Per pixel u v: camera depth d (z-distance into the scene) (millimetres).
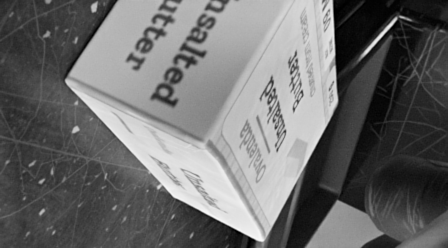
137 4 146
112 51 142
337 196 399
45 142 148
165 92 135
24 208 152
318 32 168
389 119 359
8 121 133
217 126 131
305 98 185
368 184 100
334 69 203
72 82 142
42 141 147
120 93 138
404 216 93
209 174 156
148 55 139
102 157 175
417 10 325
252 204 182
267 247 282
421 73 335
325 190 402
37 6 126
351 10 316
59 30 135
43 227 163
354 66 279
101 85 140
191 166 157
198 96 133
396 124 358
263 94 149
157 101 135
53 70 139
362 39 291
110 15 147
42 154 149
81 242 185
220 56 136
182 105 133
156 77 137
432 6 331
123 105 137
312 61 175
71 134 156
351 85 355
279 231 289
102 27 146
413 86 341
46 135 147
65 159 159
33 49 131
